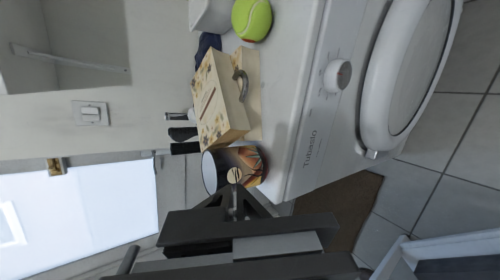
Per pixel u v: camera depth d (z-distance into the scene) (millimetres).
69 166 693
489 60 543
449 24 406
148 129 637
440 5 327
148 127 635
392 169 778
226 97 253
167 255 77
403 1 266
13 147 461
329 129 300
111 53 513
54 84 448
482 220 573
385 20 280
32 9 378
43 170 653
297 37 219
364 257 907
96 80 513
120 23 503
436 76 478
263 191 308
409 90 381
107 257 899
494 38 533
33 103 457
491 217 558
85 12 458
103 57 506
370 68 298
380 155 451
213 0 283
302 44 213
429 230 686
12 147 460
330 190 1046
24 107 450
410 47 308
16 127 453
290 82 235
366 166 506
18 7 335
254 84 291
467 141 590
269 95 276
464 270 470
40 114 470
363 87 316
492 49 537
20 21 338
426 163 681
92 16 467
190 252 77
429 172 675
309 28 204
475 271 450
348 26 237
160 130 662
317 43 220
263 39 281
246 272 59
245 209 124
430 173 673
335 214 1027
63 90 481
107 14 482
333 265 60
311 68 230
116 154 774
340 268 59
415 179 713
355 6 232
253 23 229
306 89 233
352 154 411
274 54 259
